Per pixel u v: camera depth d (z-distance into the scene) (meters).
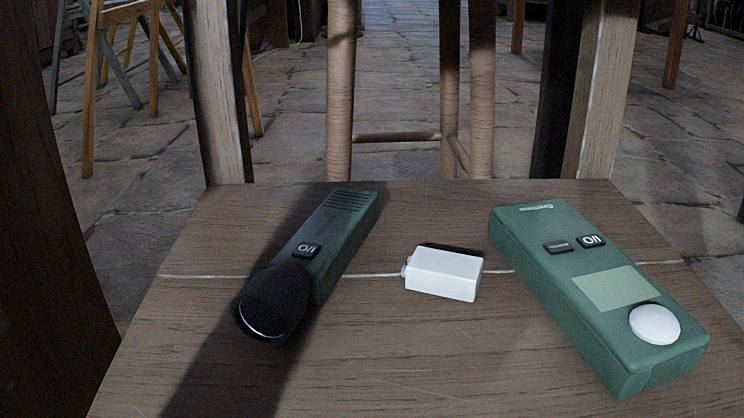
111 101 1.937
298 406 0.223
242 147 0.435
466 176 1.214
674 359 0.215
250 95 1.396
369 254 0.339
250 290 0.247
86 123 1.154
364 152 1.353
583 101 0.430
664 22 4.179
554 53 0.779
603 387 0.228
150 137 1.495
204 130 0.417
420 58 2.527
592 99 0.416
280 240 0.355
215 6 0.365
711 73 2.709
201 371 0.240
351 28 0.546
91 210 1.057
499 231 0.336
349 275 0.319
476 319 0.279
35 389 0.252
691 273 0.311
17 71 0.244
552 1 0.763
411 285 0.301
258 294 0.243
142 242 0.936
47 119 0.283
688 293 0.291
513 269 0.323
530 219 0.327
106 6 1.612
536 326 0.272
